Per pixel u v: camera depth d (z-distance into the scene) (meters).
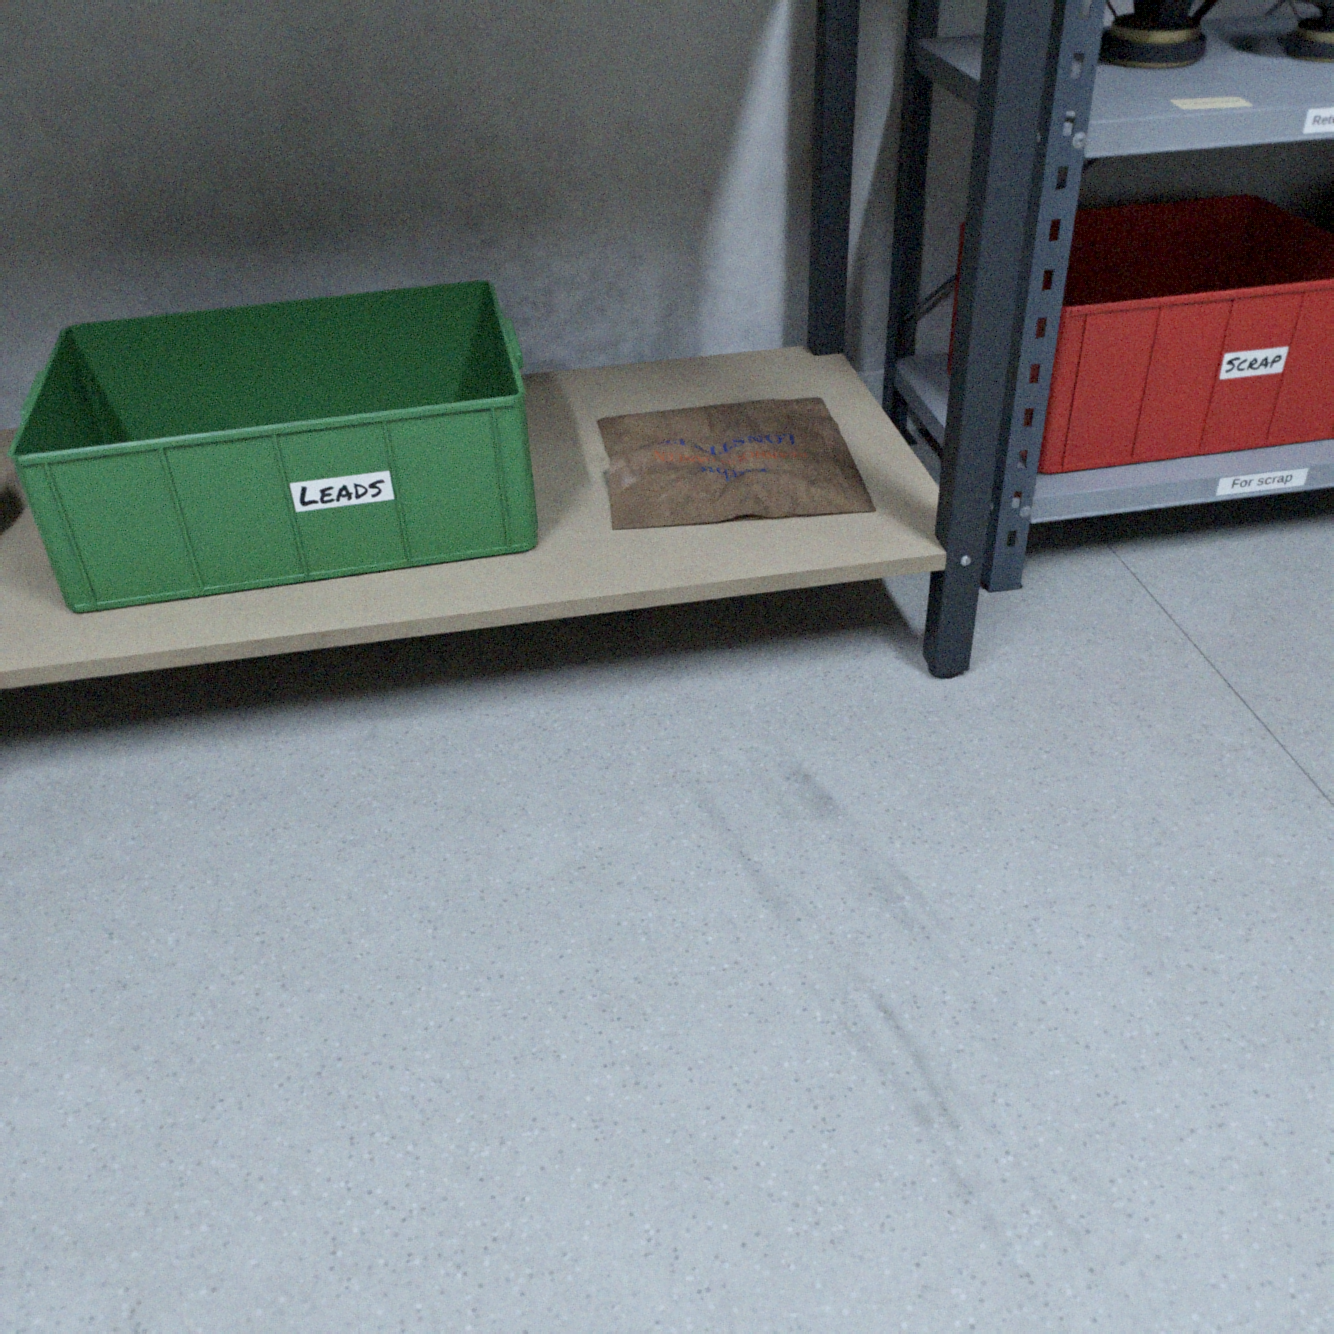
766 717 1.345
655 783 1.268
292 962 1.100
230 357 1.456
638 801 1.248
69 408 1.359
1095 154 1.233
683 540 1.325
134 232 1.530
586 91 1.528
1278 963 1.064
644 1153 0.944
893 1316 0.842
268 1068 1.014
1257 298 1.409
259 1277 0.877
